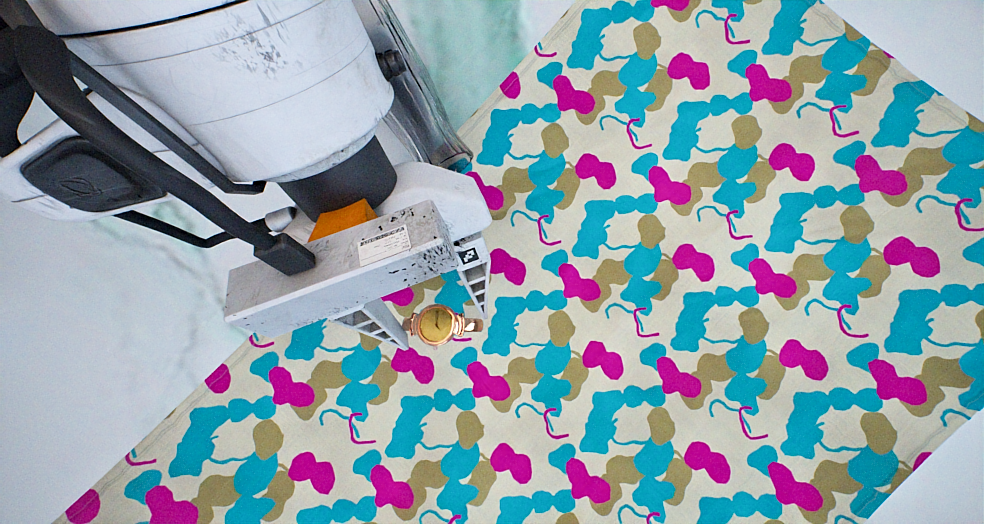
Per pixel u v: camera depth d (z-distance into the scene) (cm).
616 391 43.0
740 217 43.6
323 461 42.7
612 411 42.9
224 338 43.2
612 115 44.0
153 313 43.3
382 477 42.7
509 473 42.6
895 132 44.0
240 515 42.6
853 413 43.0
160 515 42.6
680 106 44.0
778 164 43.7
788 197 43.7
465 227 21.2
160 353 43.1
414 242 14.3
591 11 44.3
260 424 42.8
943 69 44.2
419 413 42.9
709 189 43.7
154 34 10.5
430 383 43.0
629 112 44.0
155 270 43.4
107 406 43.0
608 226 43.6
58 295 43.3
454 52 44.2
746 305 43.3
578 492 42.7
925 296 43.4
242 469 42.7
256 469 42.7
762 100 44.1
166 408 43.0
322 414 42.9
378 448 42.8
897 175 43.8
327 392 42.9
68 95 9.0
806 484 42.8
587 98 44.0
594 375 42.9
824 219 43.7
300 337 43.1
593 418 42.9
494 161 43.8
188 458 42.7
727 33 44.3
